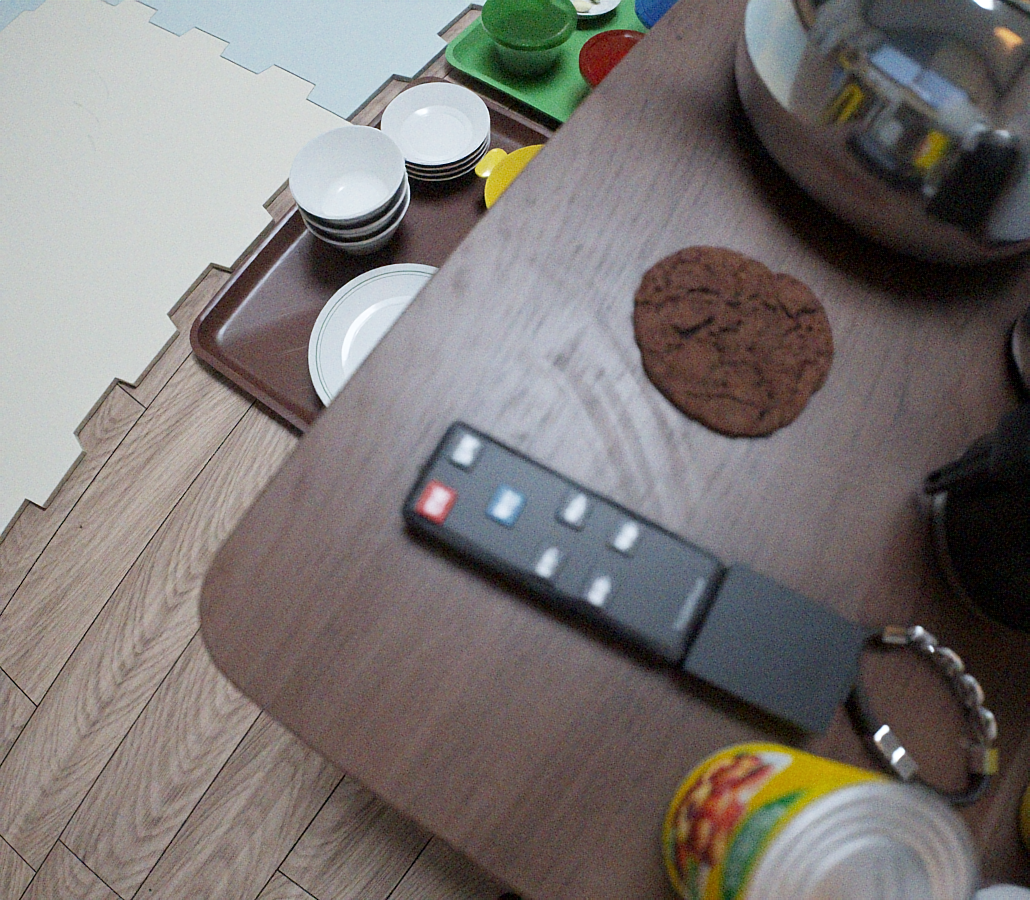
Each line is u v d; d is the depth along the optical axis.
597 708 0.274
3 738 0.550
